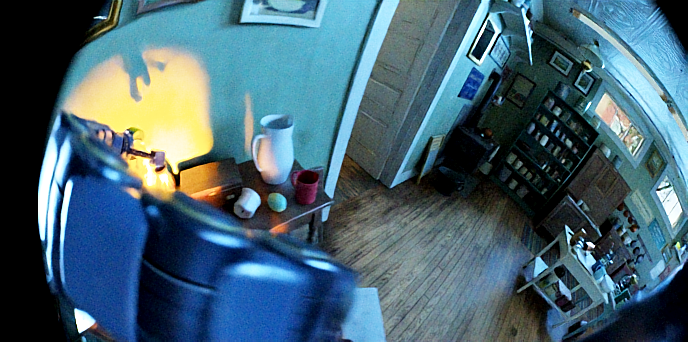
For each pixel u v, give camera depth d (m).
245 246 0.060
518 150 3.313
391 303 1.389
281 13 0.443
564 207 2.582
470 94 2.145
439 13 1.179
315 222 0.845
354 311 0.615
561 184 2.699
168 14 0.176
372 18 0.704
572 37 1.576
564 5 1.011
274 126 0.679
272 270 0.067
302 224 0.802
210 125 0.561
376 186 2.240
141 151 0.168
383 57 1.675
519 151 3.305
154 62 0.247
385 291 1.442
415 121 1.795
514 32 1.472
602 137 2.110
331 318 0.125
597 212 2.350
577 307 1.981
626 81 1.165
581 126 2.316
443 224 2.188
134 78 0.214
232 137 0.671
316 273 0.089
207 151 0.613
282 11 0.439
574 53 1.861
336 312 0.126
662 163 1.136
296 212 0.701
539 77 2.551
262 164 0.661
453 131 2.622
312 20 0.533
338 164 1.318
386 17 0.722
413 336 1.255
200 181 0.519
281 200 0.644
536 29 2.122
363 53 0.819
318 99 0.872
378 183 2.287
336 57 0.763
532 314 1.681
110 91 0.152
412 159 2.253
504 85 3.024
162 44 0.231
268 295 0.064
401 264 1.657
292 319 0.077
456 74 1.597
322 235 1.591
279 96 0.714
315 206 0.750
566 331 1.613
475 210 2.624
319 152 1.138
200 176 0.531
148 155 0.181
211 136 0.591
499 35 1.530
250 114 0.670
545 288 1.676
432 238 1.985
